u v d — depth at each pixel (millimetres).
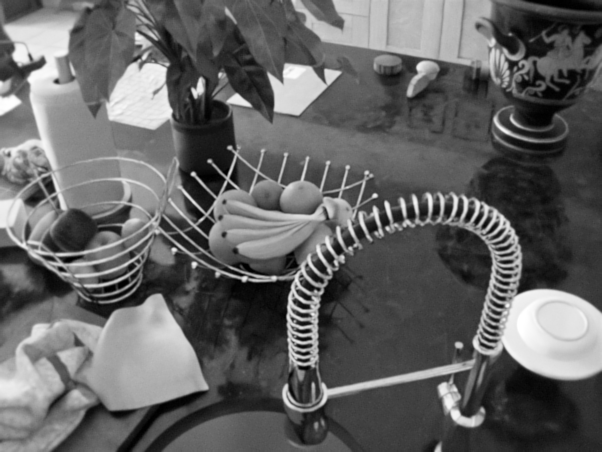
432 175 1289
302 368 557
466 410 671
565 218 1162
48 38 4702
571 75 1193
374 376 868
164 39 1068
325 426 620
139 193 1252
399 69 1713
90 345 886
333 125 1472
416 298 995
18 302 993
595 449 751
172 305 989
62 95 1008
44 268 1064
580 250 1083
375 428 796
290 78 1691
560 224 1147
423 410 817
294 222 969
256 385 858
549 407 811
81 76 919
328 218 964
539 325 779
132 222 993
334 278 1037
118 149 1401
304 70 1735
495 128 1413
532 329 780
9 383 778
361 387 608
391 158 1346
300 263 993
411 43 3579
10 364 817
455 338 922
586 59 1173
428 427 795
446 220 482
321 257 481
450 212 484
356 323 953
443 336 926
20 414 733
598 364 749
